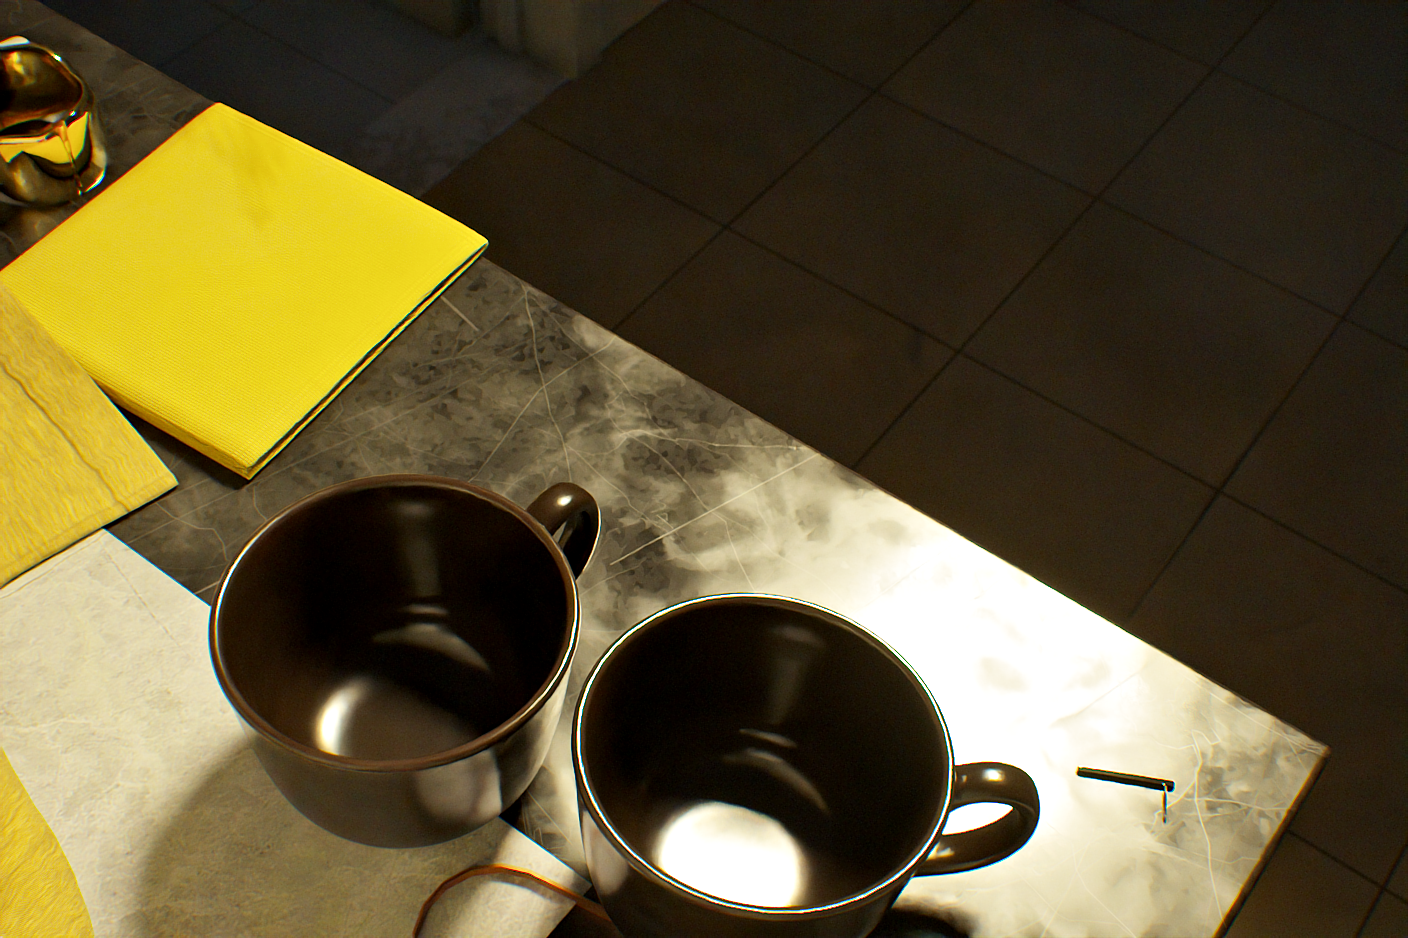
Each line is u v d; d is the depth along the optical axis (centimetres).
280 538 54.5
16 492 63.6
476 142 200.2
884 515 64.7
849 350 181.8
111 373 66.9
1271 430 176.5
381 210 72.8
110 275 70.2
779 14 217.5
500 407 67.5
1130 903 55.2
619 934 54.1
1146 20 218.9
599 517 58.2
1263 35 217.7
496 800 53.1
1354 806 149.8
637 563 63.0
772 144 202.0
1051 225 194.7
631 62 210.7
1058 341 183.5
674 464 66.0
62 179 73.0
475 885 54.9
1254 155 203.2
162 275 70.3
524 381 68.4
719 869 54.3
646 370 68.9
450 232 72.3
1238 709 59.9
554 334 70.0
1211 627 161.2
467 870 54.7
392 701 58.1
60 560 62.2
